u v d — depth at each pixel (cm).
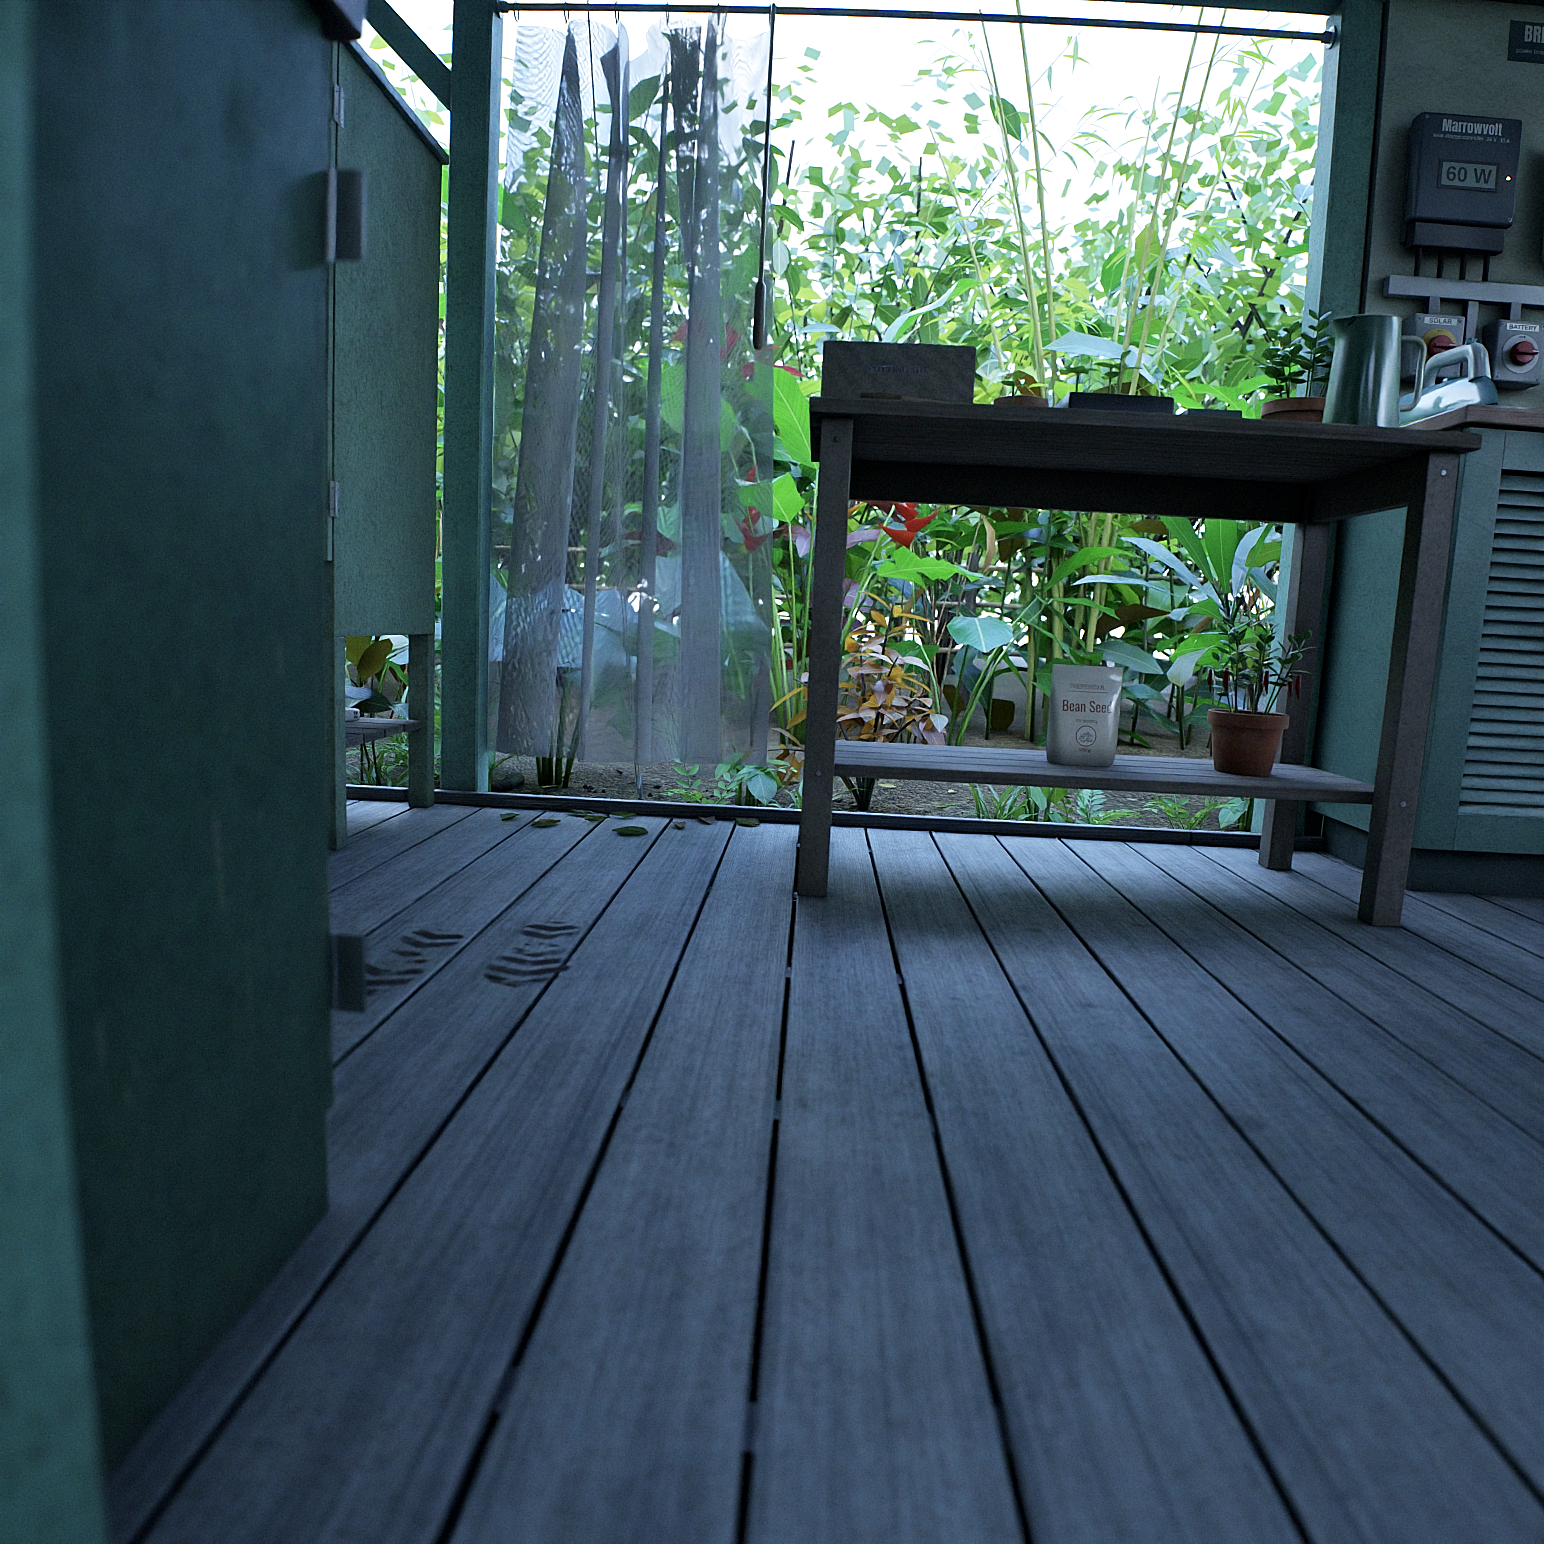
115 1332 52.2
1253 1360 65.6
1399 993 139.1
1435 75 213.3
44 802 30.5
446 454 234.7
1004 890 187.0
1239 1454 57.6
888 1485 54.8
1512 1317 70.2
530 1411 58.9
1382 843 171.0
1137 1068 111.4
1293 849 237.0
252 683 63.3
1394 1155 93.6
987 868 204.0
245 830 63.4
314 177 66.5
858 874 194.0
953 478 208.1
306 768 70.9
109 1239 51.6
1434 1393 62.6
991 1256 76.3
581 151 225.0
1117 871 206.4
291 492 66.7
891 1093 103.0
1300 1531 53.1
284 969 69.2
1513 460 183.6
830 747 172.5
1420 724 167.8
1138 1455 57.4
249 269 59.8
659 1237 76.9
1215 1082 108.5
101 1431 51.1
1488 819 192.9
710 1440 57.5
